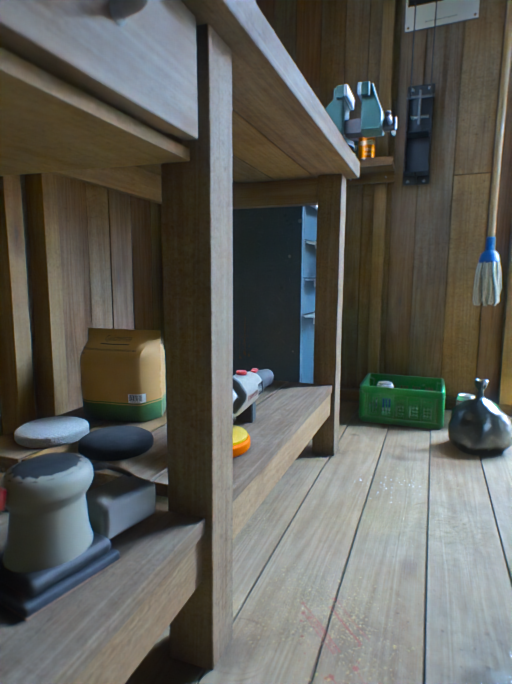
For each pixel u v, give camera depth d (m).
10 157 0.583
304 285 1.573
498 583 0.869
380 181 1.940
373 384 2.013
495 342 1.928
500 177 1.853
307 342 1.651
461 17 1.834
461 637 0.740
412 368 2.052
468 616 0.785
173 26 0.498
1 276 1.027
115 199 1.407
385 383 1.890
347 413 1.919
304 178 1.418
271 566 0.907
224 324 0.643
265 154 1.144
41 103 0.400
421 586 0.856
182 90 0.521
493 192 1.771
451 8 1.842
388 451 1.506
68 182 1.225
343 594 0.831
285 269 1.549
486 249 1.802
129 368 1.031
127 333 1.092
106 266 1.384
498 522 1.082
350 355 2.139
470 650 0.716
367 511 1.121
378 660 0.693
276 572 0.889
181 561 0.595
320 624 0.760
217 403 0.635
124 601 0.480
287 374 1.591
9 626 0.449
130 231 1.482
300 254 1.525
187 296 0.612
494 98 1.832
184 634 0.680
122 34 0.422
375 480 1.291
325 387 1.401
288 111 0.850
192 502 0.648
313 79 2.050
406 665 0.686
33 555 0.482
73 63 0.369
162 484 0.749
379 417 1.781
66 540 0.498
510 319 1.858
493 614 0.791
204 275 0.600
